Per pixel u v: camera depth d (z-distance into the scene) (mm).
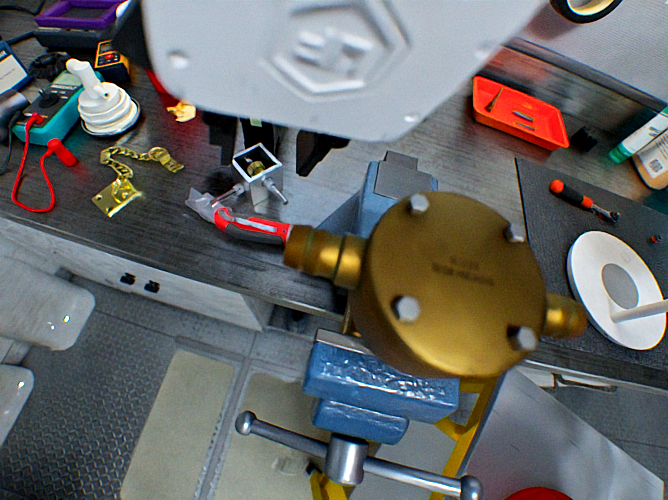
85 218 332
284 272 334
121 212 342
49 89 387
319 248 123
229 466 908
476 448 343
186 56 71
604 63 477
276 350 1114
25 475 790
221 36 66
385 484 691
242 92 86
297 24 64
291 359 1106
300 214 374
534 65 530
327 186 401
